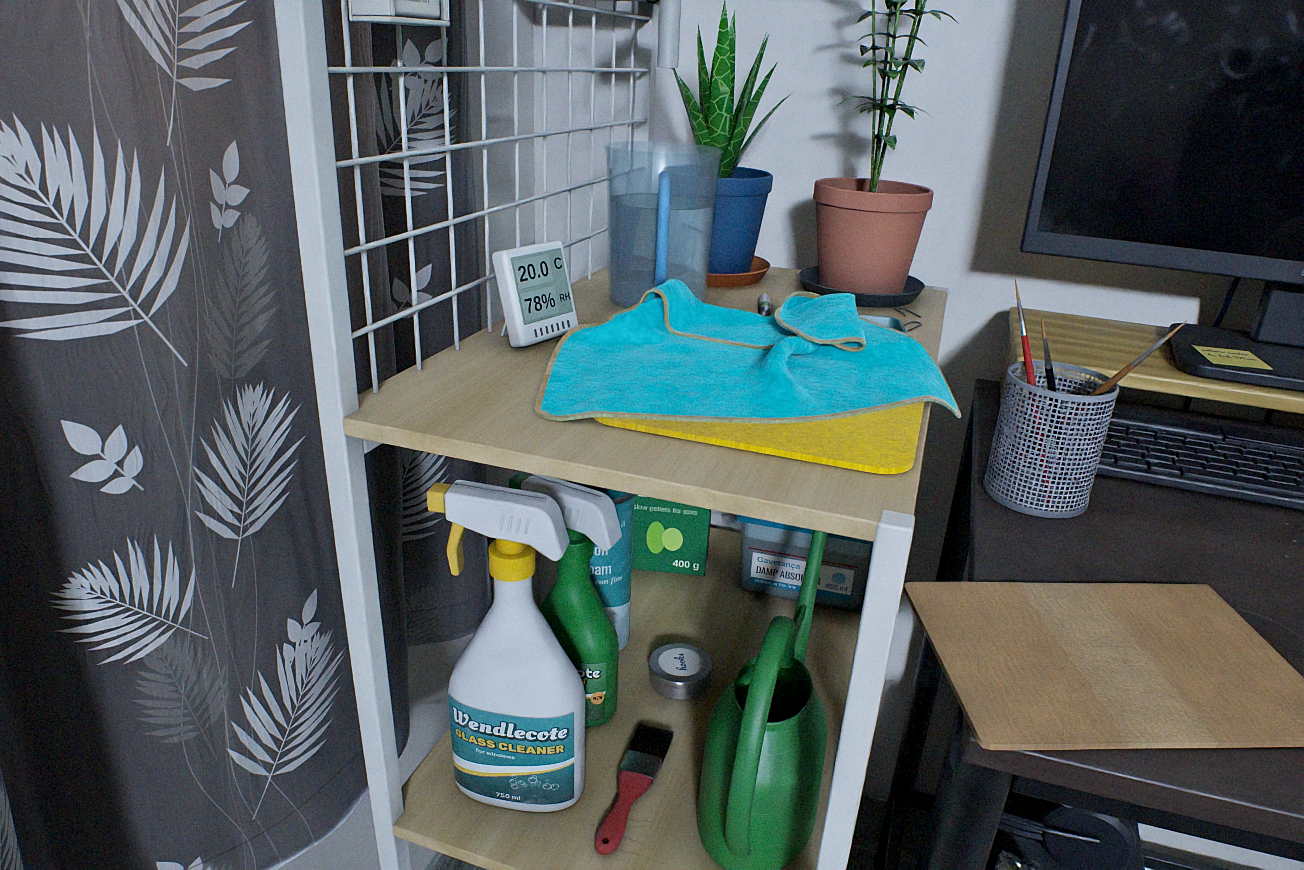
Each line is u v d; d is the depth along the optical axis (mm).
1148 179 727
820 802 697
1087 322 859
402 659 757
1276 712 449
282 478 593
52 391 440
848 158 933
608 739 753
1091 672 477
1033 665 482
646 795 697
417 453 819
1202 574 586
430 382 579
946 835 470
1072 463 699
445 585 903
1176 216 731
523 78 991
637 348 657
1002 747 424
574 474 478
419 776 703
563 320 672
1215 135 699
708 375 596
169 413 488
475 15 875
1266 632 525
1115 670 479
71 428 452
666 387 571
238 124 503
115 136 420
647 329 677
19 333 422
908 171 918
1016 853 787
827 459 485
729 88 804
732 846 592
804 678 670
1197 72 686
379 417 521
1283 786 406
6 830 419
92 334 443
